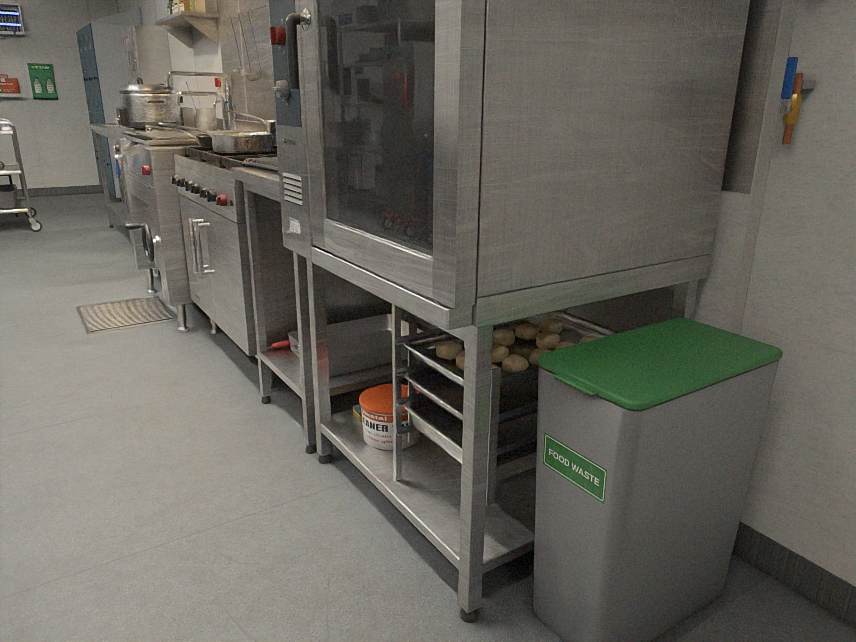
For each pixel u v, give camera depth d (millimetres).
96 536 1735
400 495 1675
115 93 6566
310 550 1692
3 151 7198
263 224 2364
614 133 1274
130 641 1402
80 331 3239
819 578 1511
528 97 1132
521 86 1117
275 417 2393
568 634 1391
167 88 4515
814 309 1420
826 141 1342
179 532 1755
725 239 1570
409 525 1796
